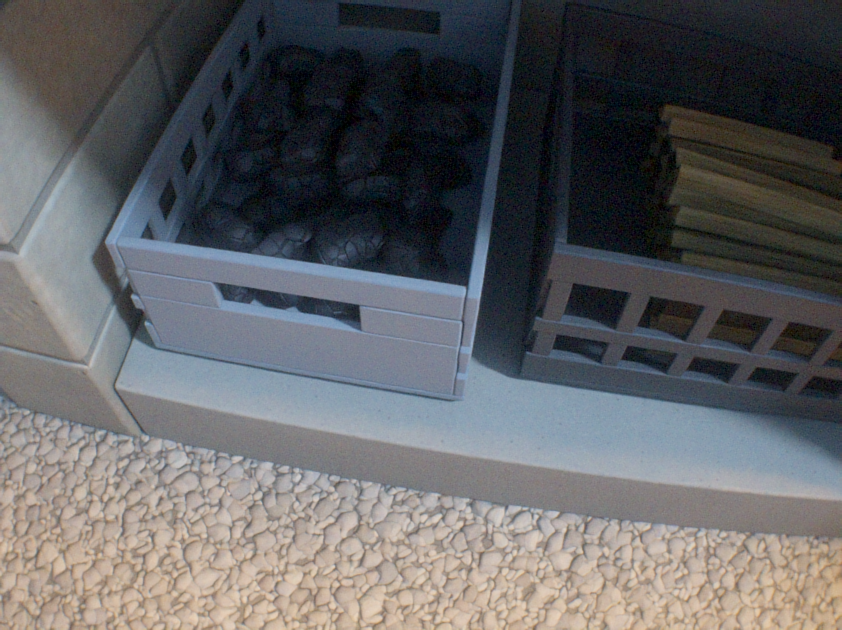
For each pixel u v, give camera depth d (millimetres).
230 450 649
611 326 516
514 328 624
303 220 589
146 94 558
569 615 584
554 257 459
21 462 644
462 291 460
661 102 683
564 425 575
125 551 604
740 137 617
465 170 671
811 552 606
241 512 631
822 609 573
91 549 602
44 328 498
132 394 588
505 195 707
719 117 627
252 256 473
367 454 594
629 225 670
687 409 583
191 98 562
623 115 714
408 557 613
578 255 454
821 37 643
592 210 679
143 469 649
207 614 577
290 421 573
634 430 573
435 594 595
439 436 568
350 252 543
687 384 555
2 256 427
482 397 588
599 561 611
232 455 660
